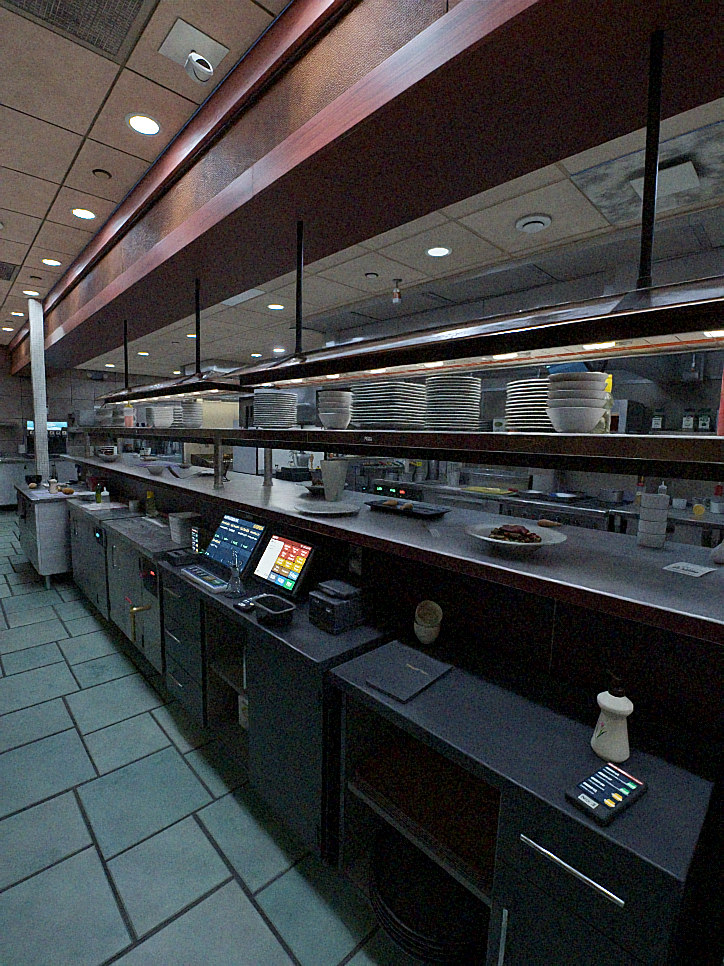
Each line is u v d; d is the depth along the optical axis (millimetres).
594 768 876
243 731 1967
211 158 1978
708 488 3675
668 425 3860
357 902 1348
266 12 1475
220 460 2416
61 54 1641
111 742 2030
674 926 690
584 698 1120
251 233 2053
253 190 1715
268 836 1573
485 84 1129
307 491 2443
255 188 1704
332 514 1753
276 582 1709
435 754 1381
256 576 1805
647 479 4003
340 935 1251
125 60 1687
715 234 2289
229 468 7844
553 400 1069
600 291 2922
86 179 2521
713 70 1040
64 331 4338
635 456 897
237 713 2084
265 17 1493
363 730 1332
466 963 1068
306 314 4327
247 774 1869
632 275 2712
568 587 982
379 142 1380
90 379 8689
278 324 4756
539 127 1285
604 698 903
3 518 6940
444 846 1043
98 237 3219
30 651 2835
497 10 956
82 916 1270
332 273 3193
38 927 1231
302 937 1243
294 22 1433
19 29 1524
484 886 991
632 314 910
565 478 4434
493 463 1236
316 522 1631
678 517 3179
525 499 3964
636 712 1062
